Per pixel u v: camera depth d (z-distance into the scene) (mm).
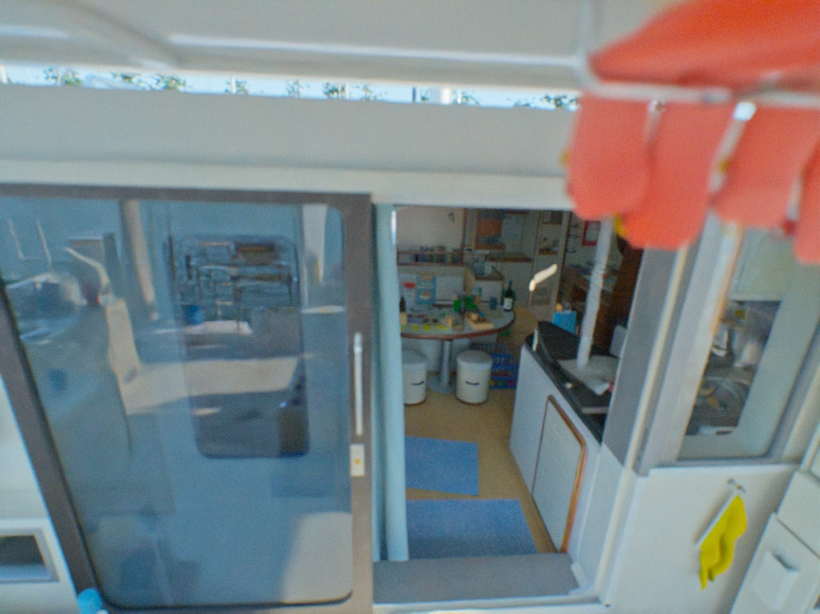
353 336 1292
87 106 1064
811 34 242
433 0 581
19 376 1254
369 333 1292
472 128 1151
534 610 1774
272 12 653
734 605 1810
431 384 3966
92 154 1102
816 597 1496
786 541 1579
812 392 1554
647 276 1471
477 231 4301
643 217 527
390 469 1798
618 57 405
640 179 507
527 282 6156
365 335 1294
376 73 1001
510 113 1145
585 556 1903
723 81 447
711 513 1729
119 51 811
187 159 1123
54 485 1394
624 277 3862
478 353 3713
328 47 846
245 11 653
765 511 1749
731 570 1861
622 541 1673
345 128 1127
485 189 1160
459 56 880
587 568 1884
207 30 760
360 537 1574
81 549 1498
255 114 1099
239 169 1095
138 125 1087
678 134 493
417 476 2795
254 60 973
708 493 1689
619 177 501
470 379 3583
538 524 2471
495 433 3295
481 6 597
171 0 617
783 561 1587
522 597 1832
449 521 2453
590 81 432
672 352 1387
